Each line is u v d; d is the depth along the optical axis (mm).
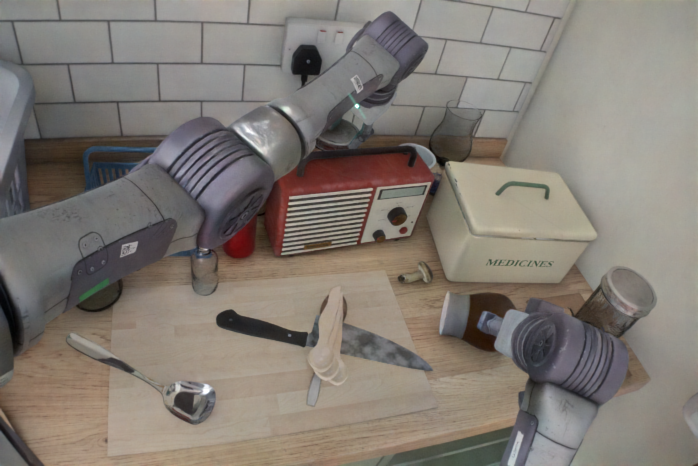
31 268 256
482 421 647
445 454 833
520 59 953
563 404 388
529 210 785
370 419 620
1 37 672
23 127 515
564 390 396
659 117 740
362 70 535
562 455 378
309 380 645
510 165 1144
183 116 865
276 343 677
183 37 758
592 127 886
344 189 724
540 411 392
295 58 781
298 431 591
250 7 752
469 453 1027
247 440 573
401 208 794
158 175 384
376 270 813
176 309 684
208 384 613
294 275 773
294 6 769
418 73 925
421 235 895
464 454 1024
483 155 1122
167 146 399
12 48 689
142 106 828
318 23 782
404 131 1021
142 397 581
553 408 386
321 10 785
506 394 684
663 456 745
